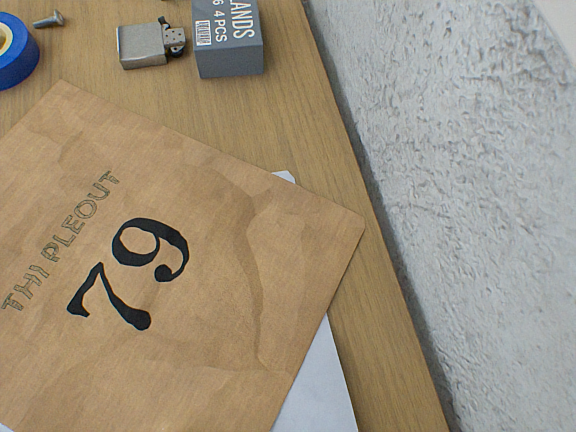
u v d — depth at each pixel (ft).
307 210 0.923
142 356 0.776
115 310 0.813
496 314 0.601
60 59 1.076
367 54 0.879
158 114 1.018
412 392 0.790
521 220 0.507
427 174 0.724
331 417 0.724
